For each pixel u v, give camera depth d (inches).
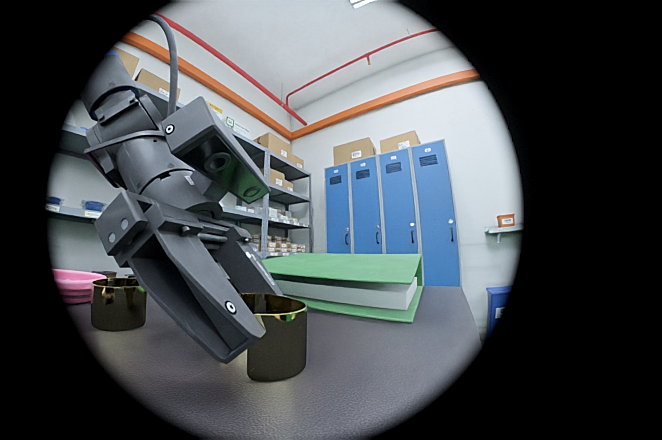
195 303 4.56
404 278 9.07
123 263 3.87
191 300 4.52
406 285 12.00
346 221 83.31
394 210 72.29
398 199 71.93
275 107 125.64
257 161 101.01
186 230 4.38
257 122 111.73
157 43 70.47
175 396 3.43
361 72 102.84
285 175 118.60
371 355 5.45
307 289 13.03
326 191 91.37
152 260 4.39
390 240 71.64
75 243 49.09
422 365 4.61
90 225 52.70
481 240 66.28
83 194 51.80
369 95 103.42
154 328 6.87
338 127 112.92
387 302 10.20
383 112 97.45
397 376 4.27
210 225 6.57
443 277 59.41
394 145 79.05
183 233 4.39
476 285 64.97
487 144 67.89
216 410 3.21
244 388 3.97
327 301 11.93
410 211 68.81
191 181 6.25
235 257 7.37
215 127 4.24
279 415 3.19
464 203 71.65
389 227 72.53
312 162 120.71
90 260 51.71
